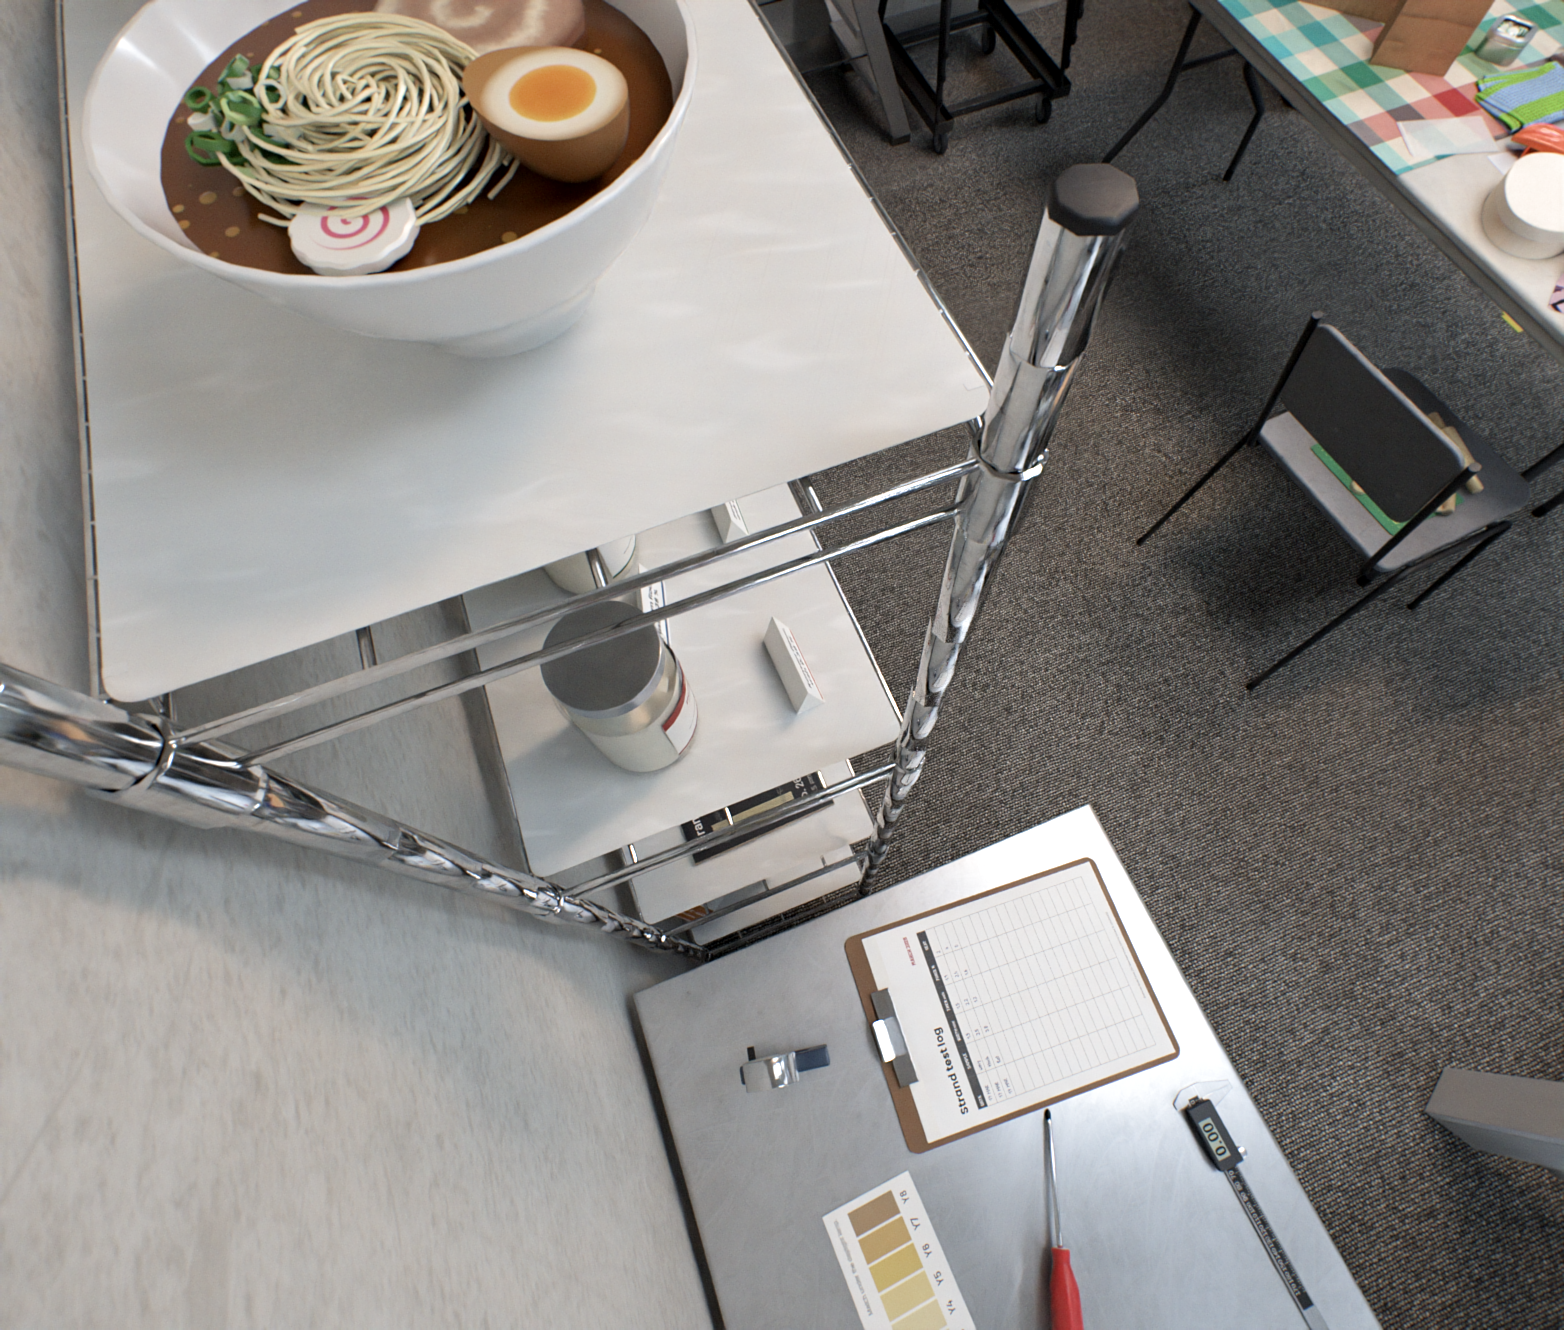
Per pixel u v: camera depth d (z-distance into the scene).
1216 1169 0.796
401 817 0.509
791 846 1.052
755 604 0.720
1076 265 0.206
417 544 0.280
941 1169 0.800
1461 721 1.808
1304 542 2.003
